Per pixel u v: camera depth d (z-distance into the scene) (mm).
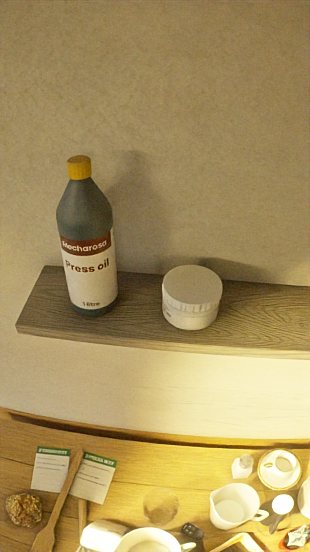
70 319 594
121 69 459
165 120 501
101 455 1025
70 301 625
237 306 621
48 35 429
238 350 556
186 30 414
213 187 560
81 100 493
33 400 1057
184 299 547
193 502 913
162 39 426
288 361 805
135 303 624
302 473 959
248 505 855
